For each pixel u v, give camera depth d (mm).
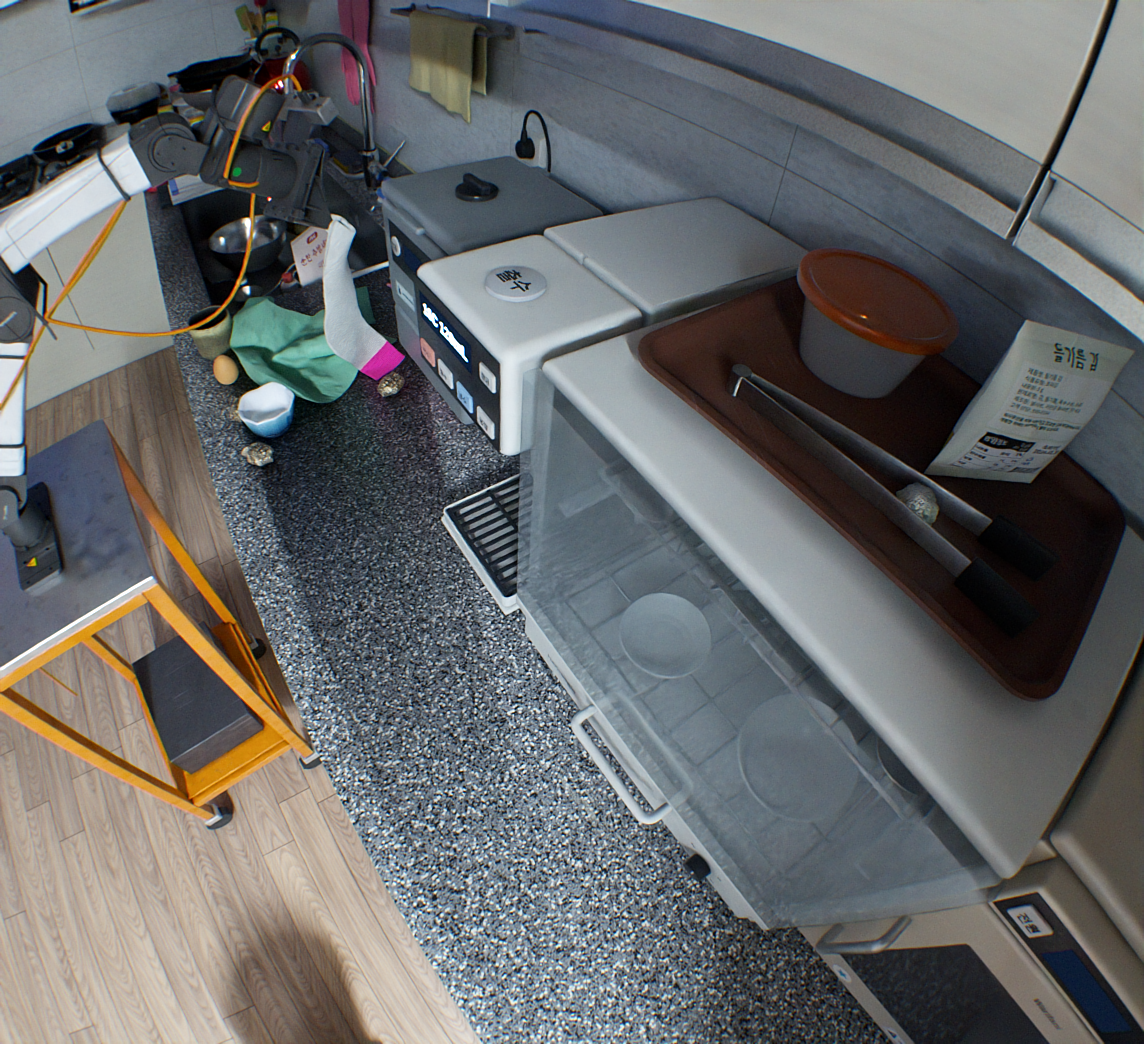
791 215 618
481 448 903
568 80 804
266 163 576
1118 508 353
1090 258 187
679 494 349
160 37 1729
